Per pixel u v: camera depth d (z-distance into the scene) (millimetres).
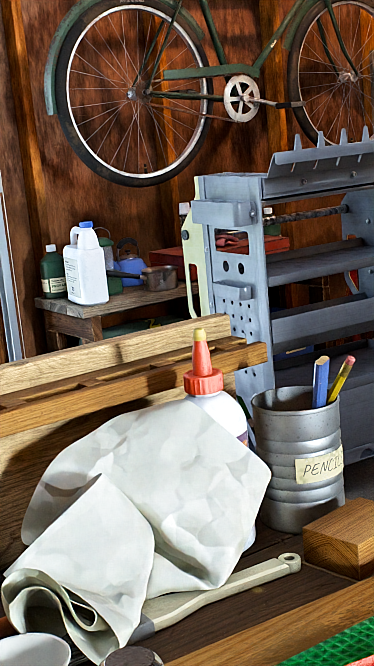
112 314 3797
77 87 3755
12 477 804
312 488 818
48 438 819
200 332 764
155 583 712
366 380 2975
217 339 906
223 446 747
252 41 4214
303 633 637
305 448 809
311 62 4424
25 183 3668
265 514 846
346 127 4602
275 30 4168
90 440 765
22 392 787
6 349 3628
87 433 841
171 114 4021
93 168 3389
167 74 3465
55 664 620
